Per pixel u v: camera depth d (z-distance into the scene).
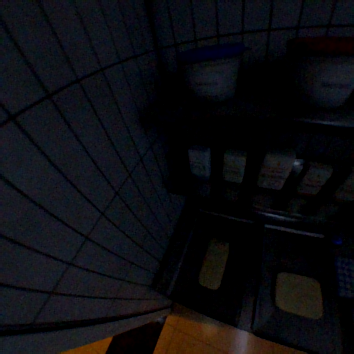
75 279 0.328
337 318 0.448
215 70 0.290
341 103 0.230
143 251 0.641
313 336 0.445
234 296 0.646
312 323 0.476
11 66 0.163
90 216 0.360
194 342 1.075
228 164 0.514
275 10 0.283
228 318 0.588
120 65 0.355
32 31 0.172
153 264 0.762
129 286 0.571
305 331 0.466
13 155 0.192
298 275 0.600
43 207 0.249
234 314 0.593
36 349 0.222
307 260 0.649
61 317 0.291
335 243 0.631
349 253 0.598
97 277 0.399
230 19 0.339
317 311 0.481
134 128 0.465
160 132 0.617
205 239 0.894
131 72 0.398
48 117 0.232
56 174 0.266
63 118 0.259
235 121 0.307
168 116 0.372
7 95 0.169
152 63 0.476
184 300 0.688
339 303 0.486
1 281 0.184
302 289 0.556
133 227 0.546
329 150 0.473
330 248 0.648
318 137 0.464
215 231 0.913
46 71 0.209
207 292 0.691
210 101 0.353
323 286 0.551
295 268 0.645
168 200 0.808
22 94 0.186
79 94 0.277
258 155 0.629
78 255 0.333
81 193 0.328
